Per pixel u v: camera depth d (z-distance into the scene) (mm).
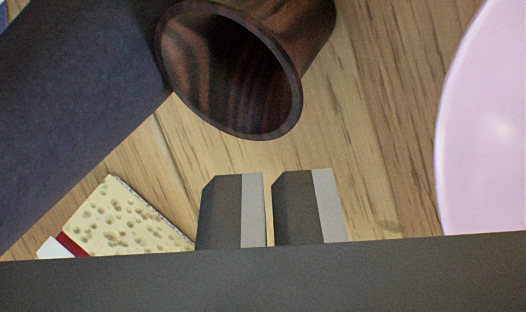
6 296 110
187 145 351
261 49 288
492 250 113
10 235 258
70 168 268
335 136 315
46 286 111
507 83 242
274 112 276
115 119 276
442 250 114
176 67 281
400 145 304
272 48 258
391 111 298
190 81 283
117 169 378
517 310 103
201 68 283
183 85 283
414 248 115
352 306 105
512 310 103
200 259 115
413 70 285
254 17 262
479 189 265
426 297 106
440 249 114
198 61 282
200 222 163
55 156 262
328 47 295
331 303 106
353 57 292
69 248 361
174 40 276
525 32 230
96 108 270
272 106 277
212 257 115
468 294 106
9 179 254
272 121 276
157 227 377
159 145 359
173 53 279
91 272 114
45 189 262
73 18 273
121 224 372
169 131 351
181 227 381
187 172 359
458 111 250
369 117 303
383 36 283
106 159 378
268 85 281
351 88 300
